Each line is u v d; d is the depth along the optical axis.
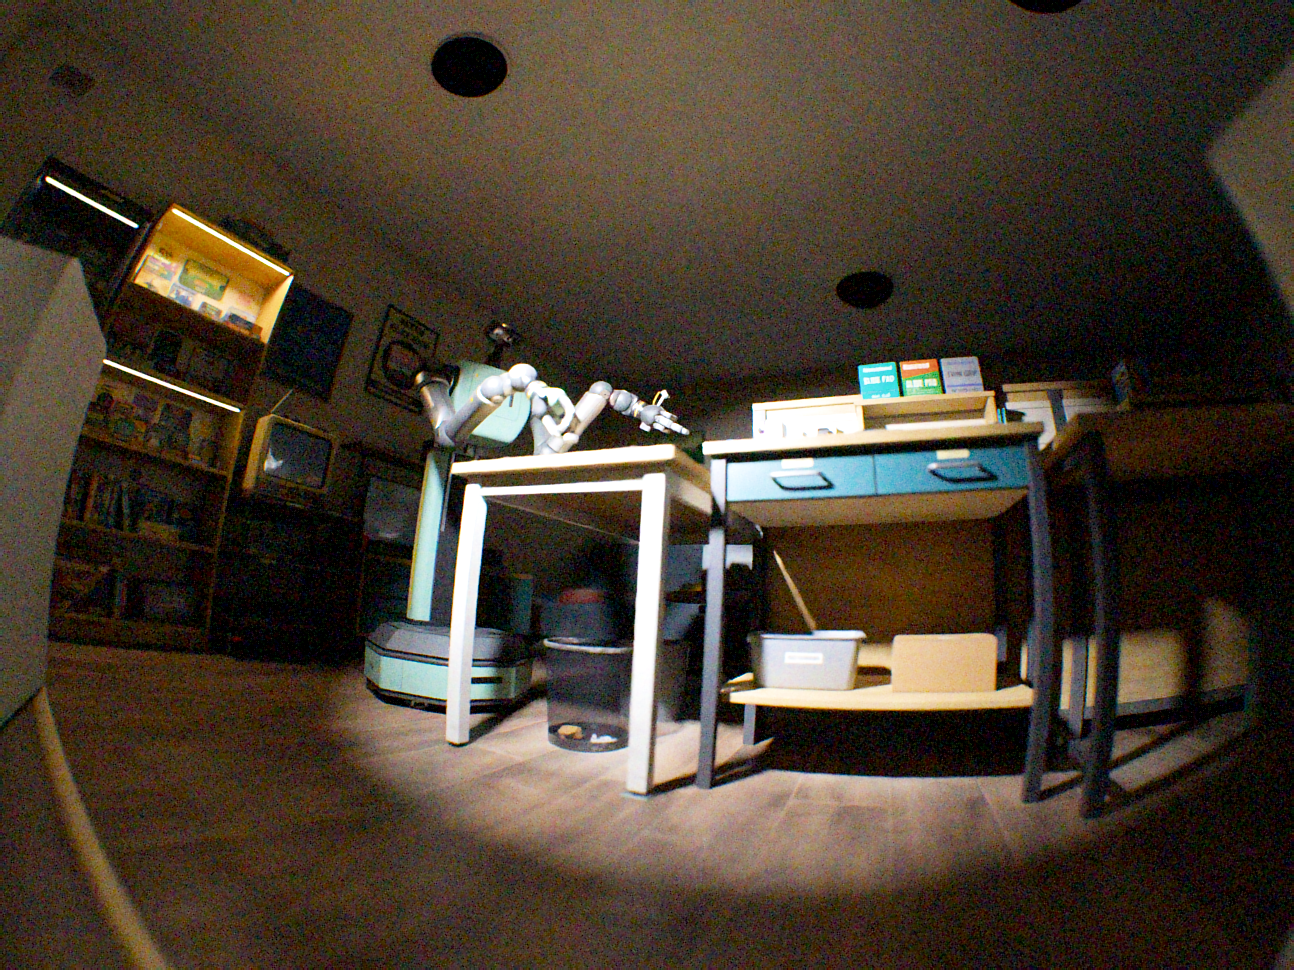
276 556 1.790
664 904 0.481
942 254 2.656
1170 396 0.899
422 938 0.351
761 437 1.292
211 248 1.675
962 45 1.307
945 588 1.213
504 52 1.552
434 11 1.330
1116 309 2.762
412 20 1.355
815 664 1.031
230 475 1.680
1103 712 0.580
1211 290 2.198
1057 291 2.751
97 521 1.178
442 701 1.328
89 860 0.239
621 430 5.100
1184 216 1.725
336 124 1.842
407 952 0.321
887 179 2.156
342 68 1.526
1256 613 0.725
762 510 1.174
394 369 2.878
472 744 1.101
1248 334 2.164
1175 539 0.949
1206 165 1.340
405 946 0.330
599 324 3.875
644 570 0.989
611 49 1.579
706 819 0.760
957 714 1.099
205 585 1.575
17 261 0.389
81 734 0.502
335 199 2.378
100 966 0.119
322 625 1.893
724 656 2.182
